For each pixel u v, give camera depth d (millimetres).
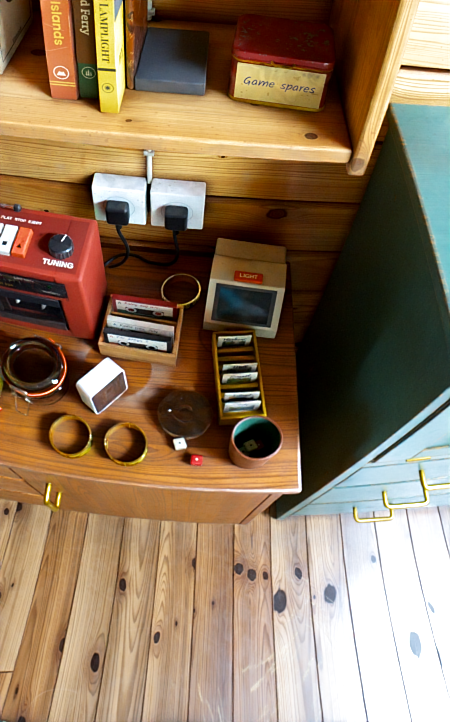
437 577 959
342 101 562
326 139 511
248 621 886
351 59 539
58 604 884
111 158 814
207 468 612
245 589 926
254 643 864
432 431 525
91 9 472
